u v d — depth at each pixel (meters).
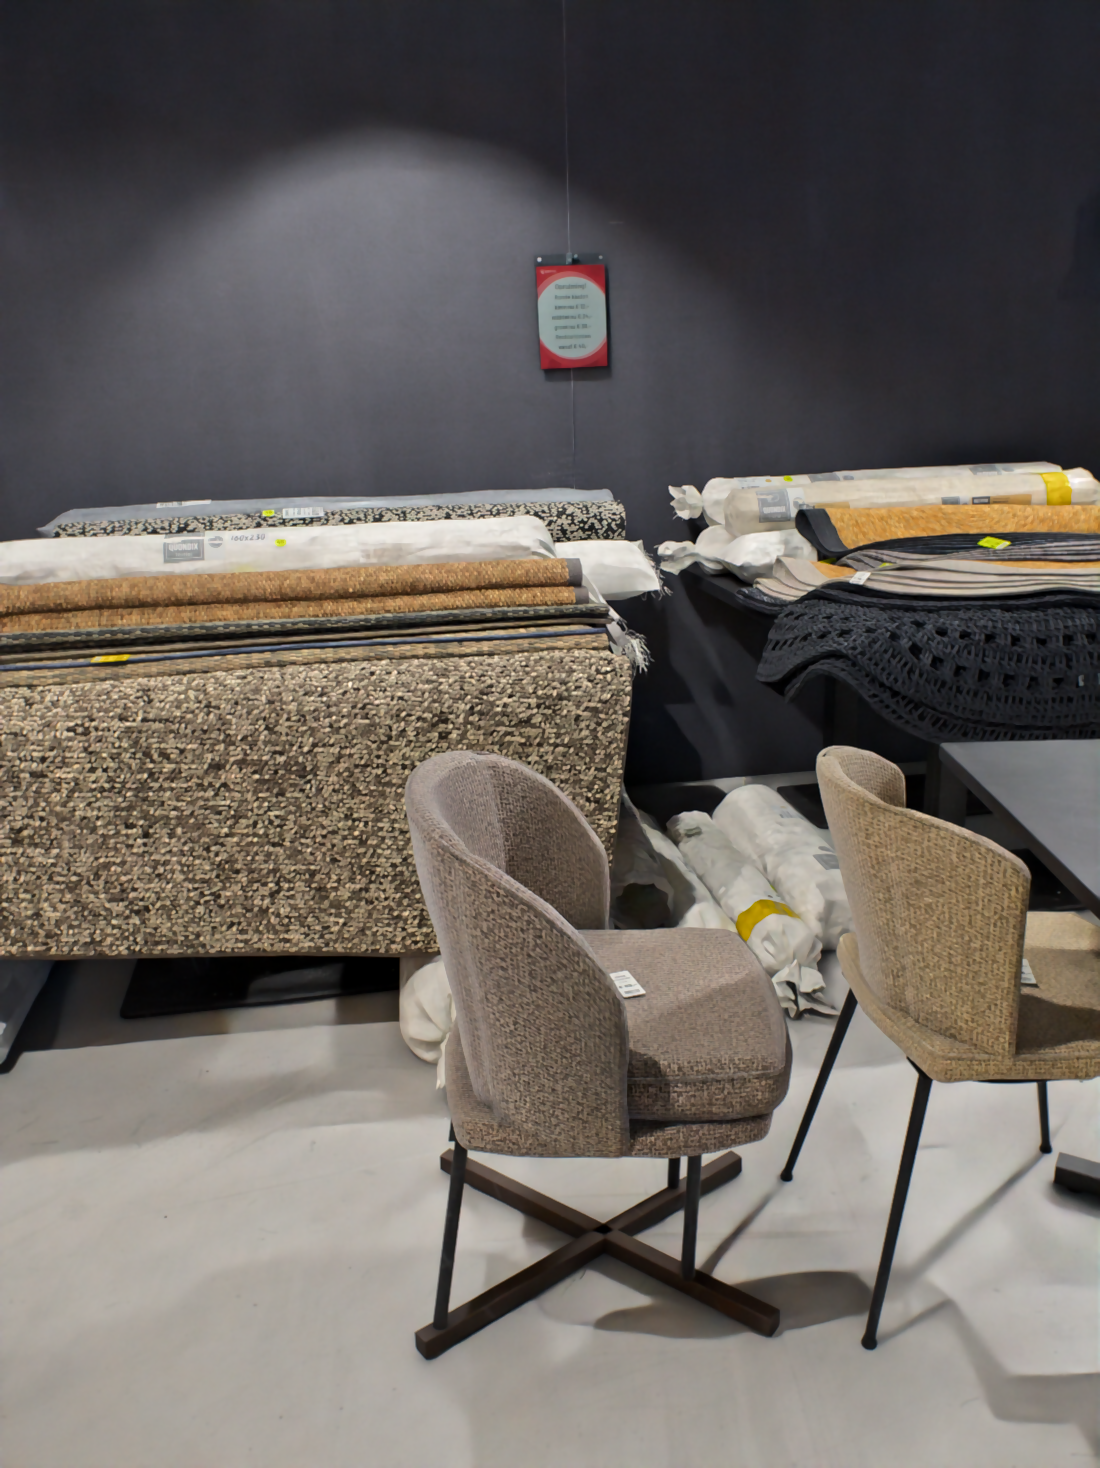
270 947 2.419
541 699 2.401
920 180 3.746
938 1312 1.770
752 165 3.644
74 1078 2.446
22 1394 1.671
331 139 3.421
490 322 3.632
